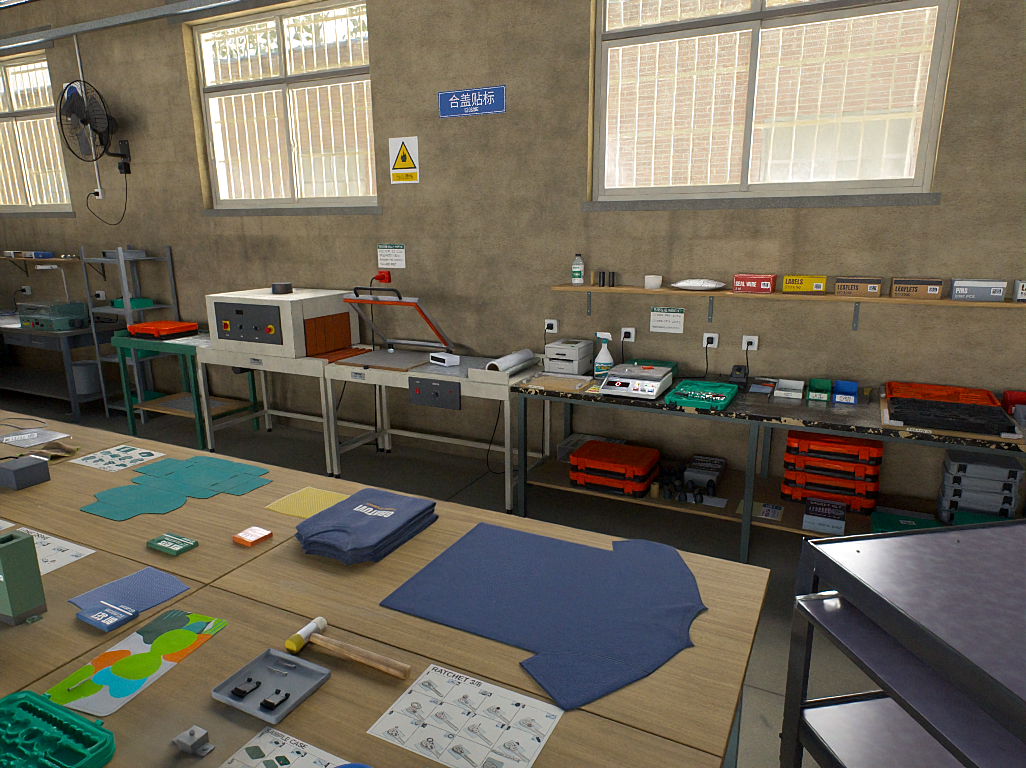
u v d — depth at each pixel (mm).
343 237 5007
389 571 1744
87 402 6538
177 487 2307
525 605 1576
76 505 2176
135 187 5920
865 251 3489
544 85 4062
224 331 4648
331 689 1307
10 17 6164
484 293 4567
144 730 1209
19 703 1245
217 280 5716
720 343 3925
